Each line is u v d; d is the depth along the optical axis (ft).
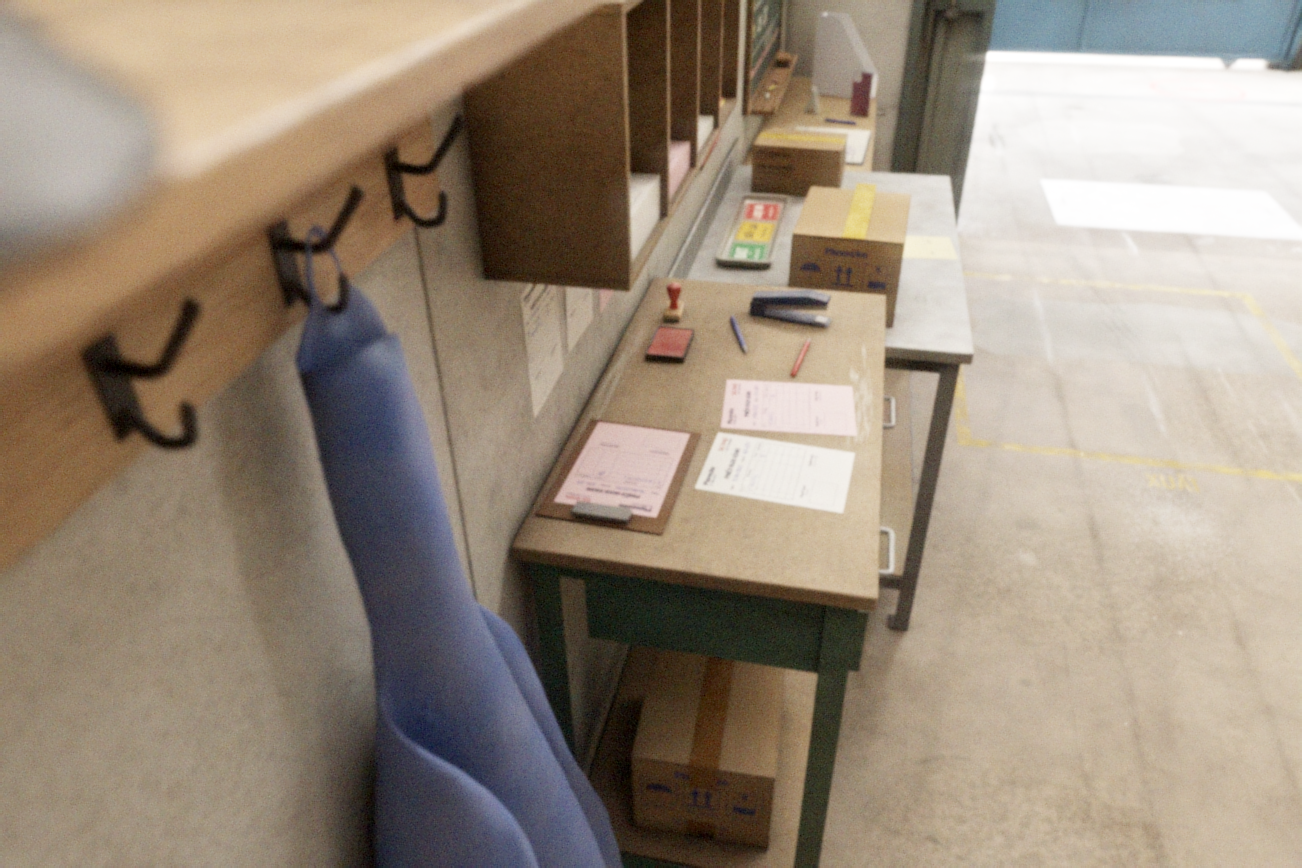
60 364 1.507
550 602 4.216
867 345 5.459
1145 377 11.510
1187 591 8.336
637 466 4.444
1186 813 6.484
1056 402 11.045
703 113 4.861
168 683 1.947
